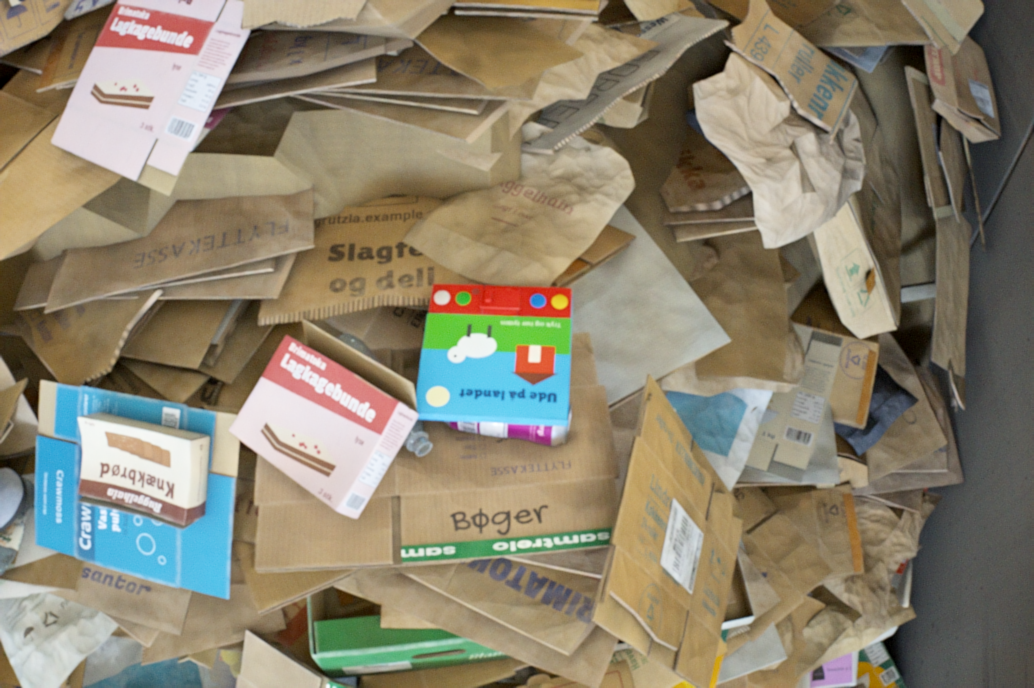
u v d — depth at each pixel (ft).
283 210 4.085
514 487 3.552
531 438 3.577
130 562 3.693
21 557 3.723
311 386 3.521
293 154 4.131
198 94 2.923
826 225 5.138
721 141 4.420
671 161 5.266
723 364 4.782
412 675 4.214
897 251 6.189
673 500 3.728
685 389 5.032
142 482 3.573
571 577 3.821
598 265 4.336
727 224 4.992
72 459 3.737
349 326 4.314
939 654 5.984
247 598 4.509
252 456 4.001
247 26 2.836
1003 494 5.386
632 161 5.143
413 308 4.227
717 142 4.421
